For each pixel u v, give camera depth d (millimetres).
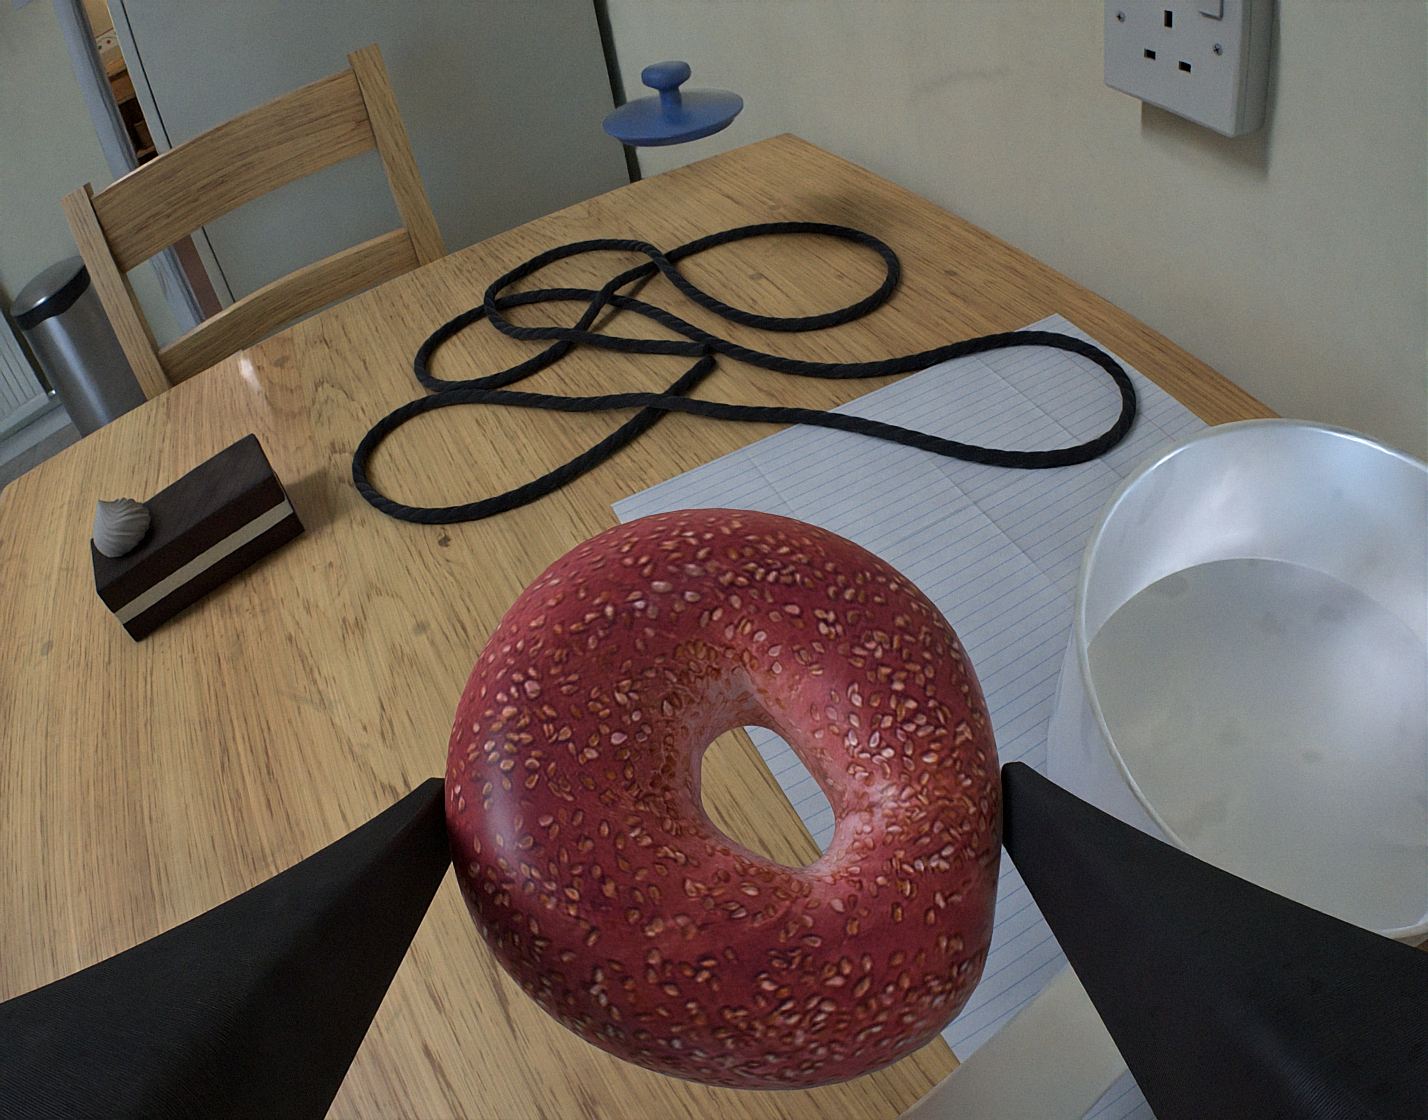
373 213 1012
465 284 610
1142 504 285
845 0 603
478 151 1036
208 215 758
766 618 130
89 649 392
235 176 755
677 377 484
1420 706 248
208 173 736
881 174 679
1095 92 438
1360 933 56
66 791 321
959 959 103
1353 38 266
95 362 1856
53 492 516
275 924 75
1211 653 294
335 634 380
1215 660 292
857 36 614
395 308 603
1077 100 454
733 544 136
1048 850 103
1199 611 310
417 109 965
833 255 560
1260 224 374
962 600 344
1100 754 213
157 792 320
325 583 406
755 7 719
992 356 457
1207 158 387
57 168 1754
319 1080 67
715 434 444
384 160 803
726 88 843
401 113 957
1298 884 217
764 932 103
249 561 421
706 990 98
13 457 2065
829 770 125
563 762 114
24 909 270
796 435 433
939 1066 212
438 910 275
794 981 99
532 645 125
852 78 648
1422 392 312
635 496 418
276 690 359
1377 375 337
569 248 610
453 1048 234
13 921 264
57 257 1882
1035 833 109
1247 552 319
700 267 572
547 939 102
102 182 1856
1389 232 298
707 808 295
